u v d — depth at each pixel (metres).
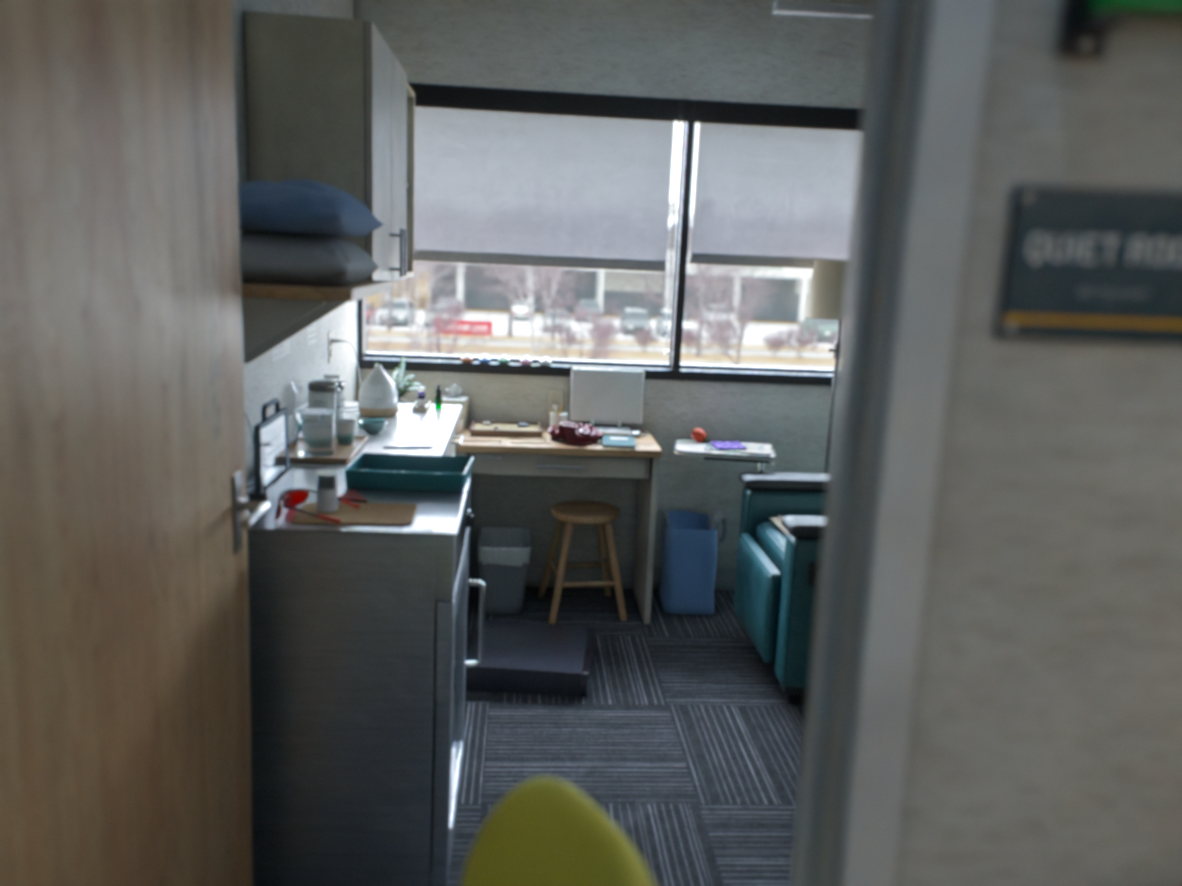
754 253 4.302
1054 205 0.848
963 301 0.865
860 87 4.139
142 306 1.394
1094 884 0.988
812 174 4.254
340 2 3.667
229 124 1.731
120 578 1.357
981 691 0.939
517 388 4.299
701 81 4.088
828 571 0.962
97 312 1.261
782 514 3.927
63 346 1.179
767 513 3.922
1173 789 0.973
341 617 2.116
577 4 3.996
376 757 2.184
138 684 1.432
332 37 2.461
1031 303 0.863
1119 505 0.913
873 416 0.886
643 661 3.708
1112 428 0.898
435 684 2.165
